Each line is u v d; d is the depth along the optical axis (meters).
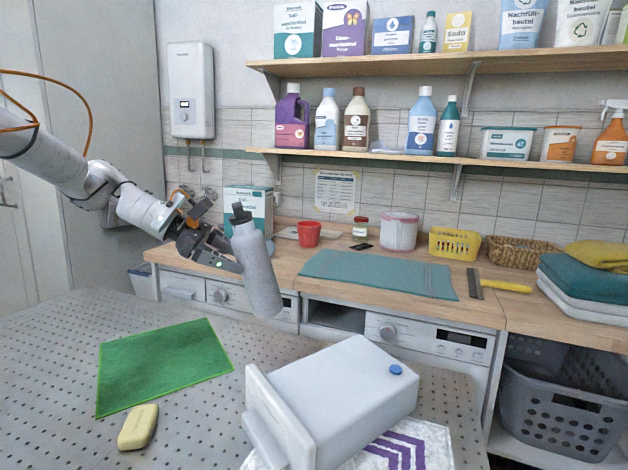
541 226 1.332
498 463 1.275
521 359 1.364
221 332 0.890
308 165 1.599
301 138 1.412
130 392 0.661
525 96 1.265
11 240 1.501
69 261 1.426
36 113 1.283
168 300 1.249
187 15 1.650
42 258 1.469
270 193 1.342
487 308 0.875
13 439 0.552
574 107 1.224
